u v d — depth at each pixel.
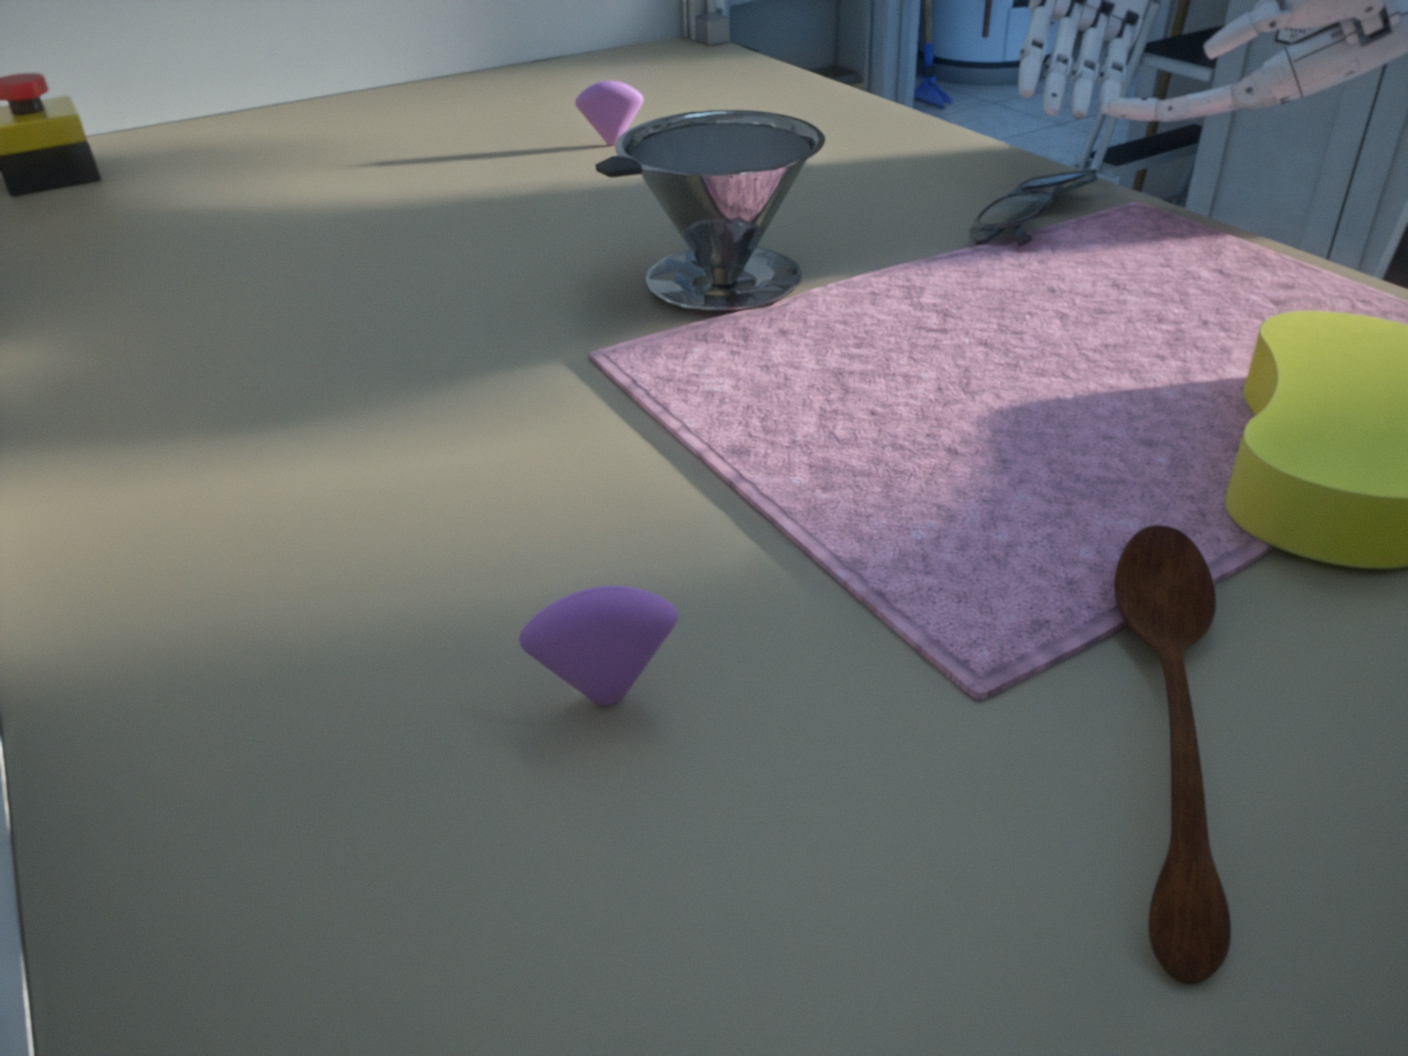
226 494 0.549
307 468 0.566
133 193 0.910
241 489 0.552
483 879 0.363
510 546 0.507
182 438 0.594
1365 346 0.552
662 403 0.600
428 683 0.437
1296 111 2.012
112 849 0.377
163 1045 0.320
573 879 0.361
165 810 0.390
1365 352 0.547
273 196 0.894
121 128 1.052
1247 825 0.370
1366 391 0.516
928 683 0.428
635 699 0.426
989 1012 0.321
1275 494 0.473
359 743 0.412
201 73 1.063
